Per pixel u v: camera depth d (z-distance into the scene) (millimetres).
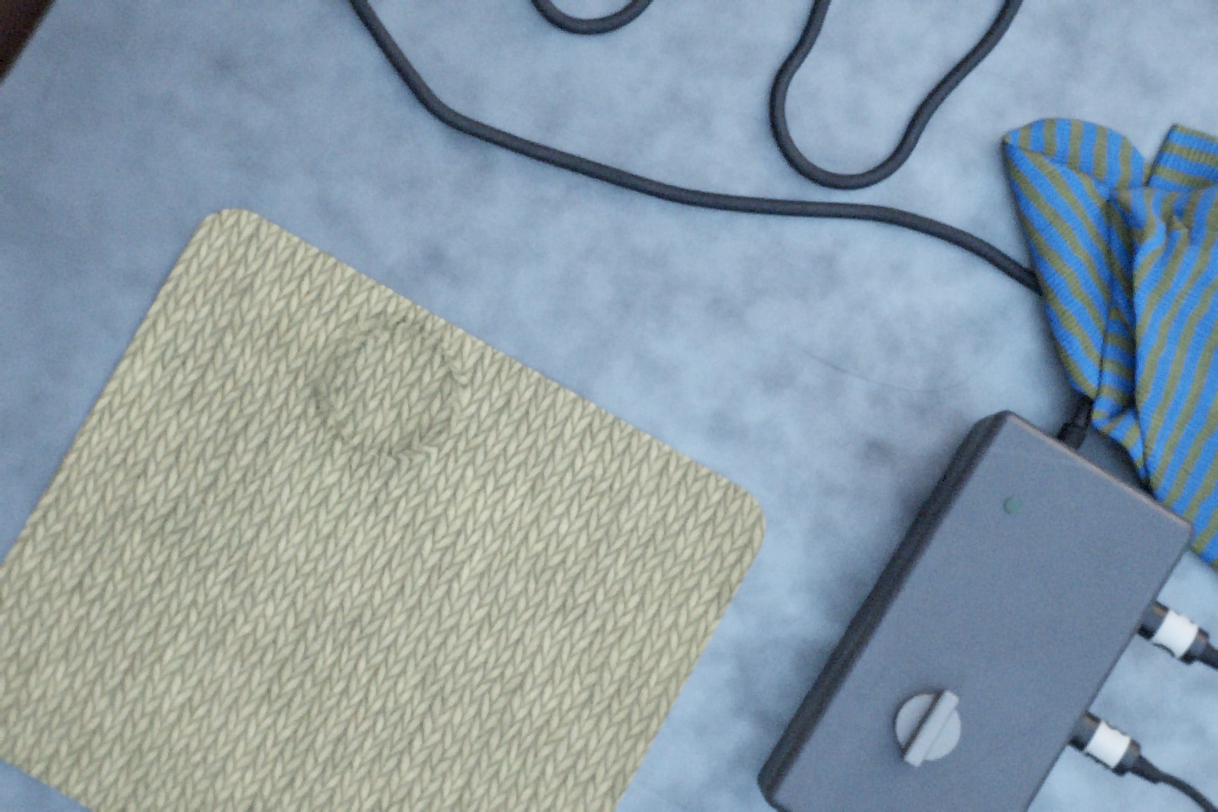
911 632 881
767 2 957
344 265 949
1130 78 955
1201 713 941
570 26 951
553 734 938
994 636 881
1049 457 885
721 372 949
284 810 937
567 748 938
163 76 957
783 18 957
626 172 949
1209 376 926
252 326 948
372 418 946
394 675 940
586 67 956
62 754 939
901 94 955
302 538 943
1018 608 882
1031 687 880
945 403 948
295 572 942
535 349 950
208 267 949
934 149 954
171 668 940
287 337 948
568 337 950
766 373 949
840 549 945
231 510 944
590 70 956
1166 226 931
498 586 942
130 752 939
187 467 945
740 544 942
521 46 957
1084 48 956
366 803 937
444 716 939
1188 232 925
